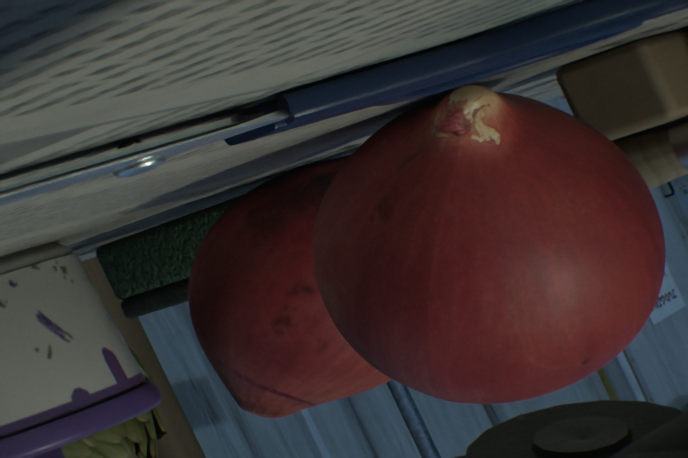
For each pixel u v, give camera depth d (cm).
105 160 21.2
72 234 46.5
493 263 35.5
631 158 42.5
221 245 51.0
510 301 35.7
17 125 16.1
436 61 23.0
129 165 21.6
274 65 18.5
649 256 37.1
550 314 36.0
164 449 149.3
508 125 35.6
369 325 37.1
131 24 12.1
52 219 35.2
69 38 11.8
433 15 18.8
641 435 9.6
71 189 27.8
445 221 35.5
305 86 22.7
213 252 51.2
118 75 14.8
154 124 20.9
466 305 35.8
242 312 50.1
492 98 35.2
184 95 18.5
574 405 10.2
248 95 21.2
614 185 36.6
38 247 46.2
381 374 51.5
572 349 36.7
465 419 637.8
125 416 45.4
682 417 6.1
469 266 35.5
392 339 36.9
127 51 13.5
